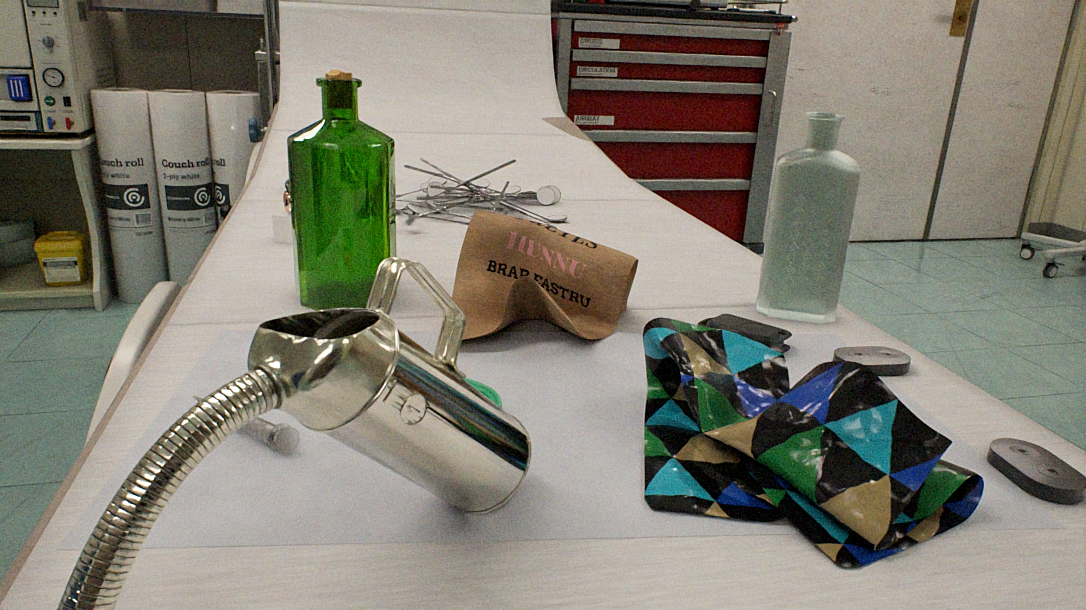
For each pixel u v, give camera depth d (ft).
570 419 1.698
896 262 10.391
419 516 1.343
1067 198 11.751
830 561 1.282
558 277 2.186
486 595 1.168
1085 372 7.160
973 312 8.609
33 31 6.559
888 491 1.333
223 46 8.420
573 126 5.477
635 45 7.745
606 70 7.754
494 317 2.196
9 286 7.377
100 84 7.559
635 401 1.794
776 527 1.362
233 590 1.153
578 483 1.463
